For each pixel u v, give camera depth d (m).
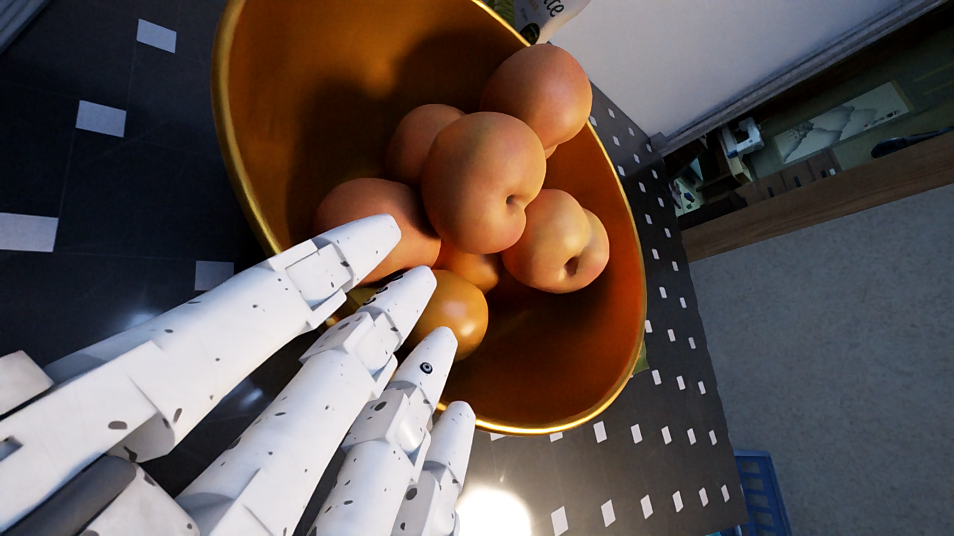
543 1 0.283
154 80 0.229
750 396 0.930
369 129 0.286
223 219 0.228
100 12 0.222
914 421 0.707
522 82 0.226
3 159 0.176
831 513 0.762
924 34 2.835
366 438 0.069
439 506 0.076
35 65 0.195
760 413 0.904
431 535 0.074
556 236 0.236
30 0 0.199
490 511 0.283
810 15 0.594
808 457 0.813
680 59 0.674
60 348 0.169
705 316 1.071
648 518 0.404
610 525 0.363
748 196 3.187
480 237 0.206
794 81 0.674
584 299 0.298
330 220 0.211
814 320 0.869
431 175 0.204
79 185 0.191
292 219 0.227
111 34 0.222
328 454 0.053
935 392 0.697
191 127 0.234
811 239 0.918
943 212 0.752
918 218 0.778
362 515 0.056
